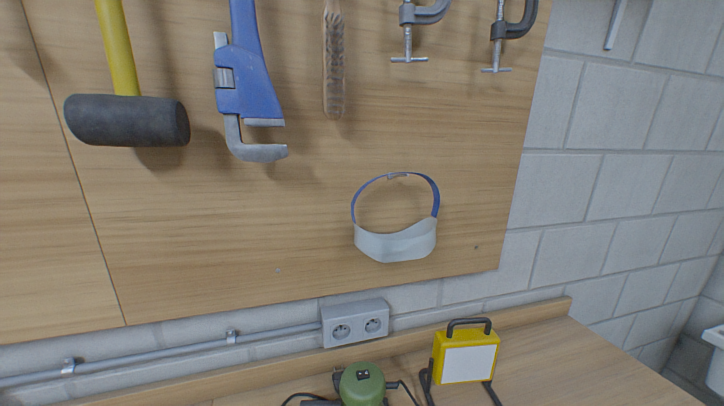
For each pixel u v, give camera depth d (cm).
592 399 56.8
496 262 64.2
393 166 48.4
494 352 52.3
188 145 37.9
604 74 61.2
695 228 95.1
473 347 51.1
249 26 31.3
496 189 57.2
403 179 49.8
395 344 65.1
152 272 41.7
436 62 44.8
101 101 28.3
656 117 70.9
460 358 51.6
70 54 31.5
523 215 67.4
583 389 59.0
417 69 44.2
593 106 63.2
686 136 77.2
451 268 60.4
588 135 65.6
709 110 76.7
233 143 34.1
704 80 72.1
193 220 41.2
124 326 46.8
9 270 36.2
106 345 46.9
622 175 74.1
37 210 35.1
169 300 43.9
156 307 43.6
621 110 66.3
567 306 82.3
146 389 49.8
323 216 47.3
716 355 85.1
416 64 43.9
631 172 74.9
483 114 50.6
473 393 57.4
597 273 85.4
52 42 30.7
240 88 32.2
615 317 97.7
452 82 46.7
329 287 52.3
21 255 36.1
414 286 64.0
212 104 37.3
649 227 86.1
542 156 63.3
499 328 75.5
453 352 50.9
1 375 43.4
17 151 32.7
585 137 65.5
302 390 56.9
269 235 45.5
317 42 38.7
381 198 49.7
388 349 64.9
